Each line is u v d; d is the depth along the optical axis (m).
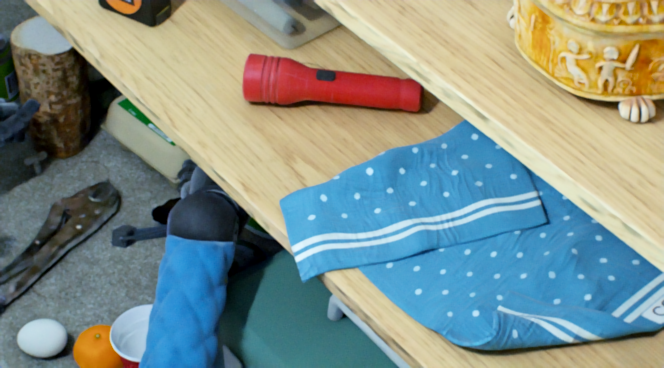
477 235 1.347
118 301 1.866
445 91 1.052
